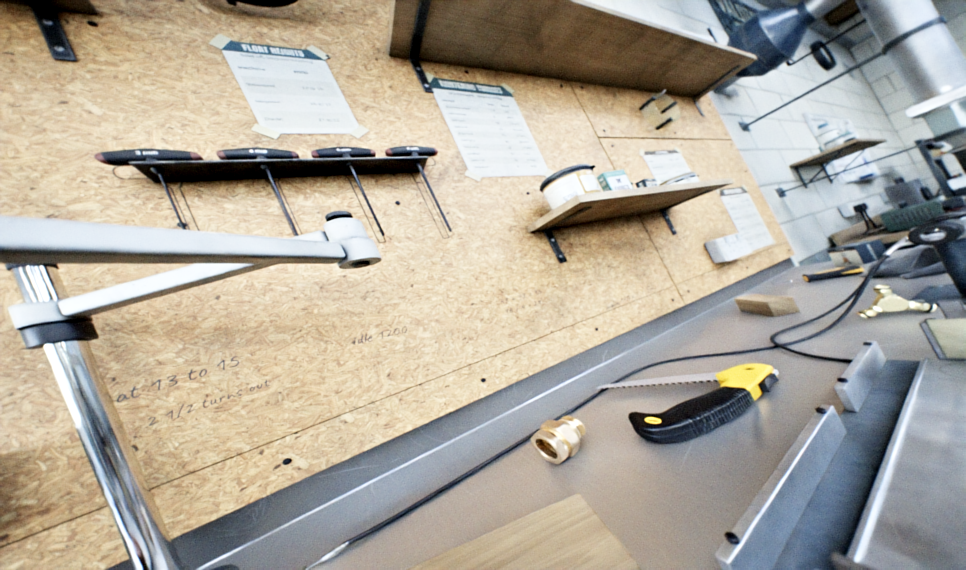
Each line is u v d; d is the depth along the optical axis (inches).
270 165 15.22
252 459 13.21
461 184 21.46
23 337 9.77
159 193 14.16
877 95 106.74
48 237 4.62
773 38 40.68
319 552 11.18
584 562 6.96
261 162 14.79
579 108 29.55
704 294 30.57
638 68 31.04
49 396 11.28
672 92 37.78
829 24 103.23
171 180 14.28
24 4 13.75
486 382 18.57
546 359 20.80
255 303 14.65
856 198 66.09
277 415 13.94
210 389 13.20
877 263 17.56
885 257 17.47
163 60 15.59
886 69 103.29
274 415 13.90
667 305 27.69
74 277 12.32
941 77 33.11
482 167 22.56
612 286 25.30
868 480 7.66
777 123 56.81
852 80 96.22
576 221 23.70
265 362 14.24
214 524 12.67
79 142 13.42
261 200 15.88
